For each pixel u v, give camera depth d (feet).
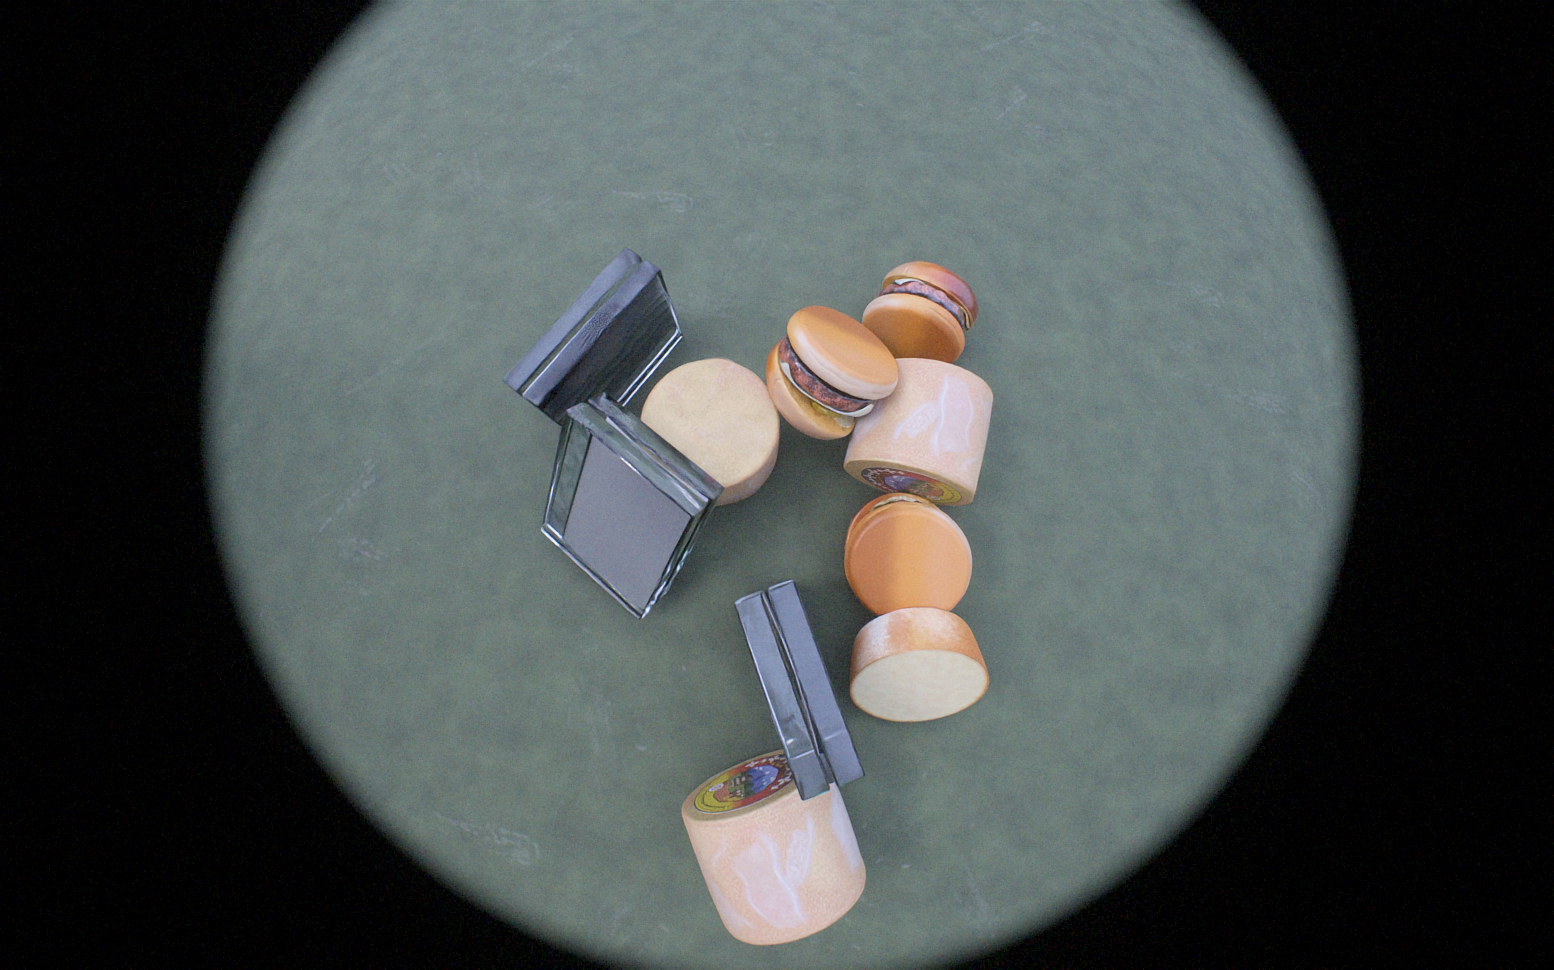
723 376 1.424
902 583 1.335
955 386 1.370
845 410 1.318
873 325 1.644
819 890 0.986
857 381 1.240
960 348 1.570
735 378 1.424
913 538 1.325
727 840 1.014
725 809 1.074
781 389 1.327
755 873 0.985
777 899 0.964
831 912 0.972
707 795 1.190
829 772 0.959
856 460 1.405
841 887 1.013
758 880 0.979
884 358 1.384
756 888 0.975
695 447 1.355
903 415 1.359
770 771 1.224
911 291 1.541
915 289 1.539
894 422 1.362
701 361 1.438
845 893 1.011
